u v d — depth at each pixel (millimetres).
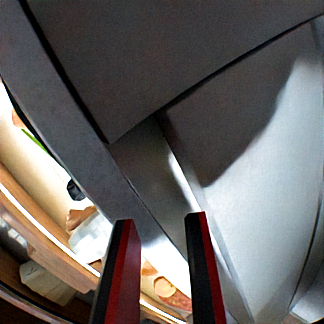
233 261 224
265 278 336
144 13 95
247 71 148
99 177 95
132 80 105
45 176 877
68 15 76
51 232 784
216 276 61
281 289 508
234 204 185
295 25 176
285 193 251
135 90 107
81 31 82
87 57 89
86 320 971
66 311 881
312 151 279
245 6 129
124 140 164
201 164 148
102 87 97
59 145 81
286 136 210
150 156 181
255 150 180
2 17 50
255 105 164
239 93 149
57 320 736
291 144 223
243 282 271
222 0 117
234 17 127
